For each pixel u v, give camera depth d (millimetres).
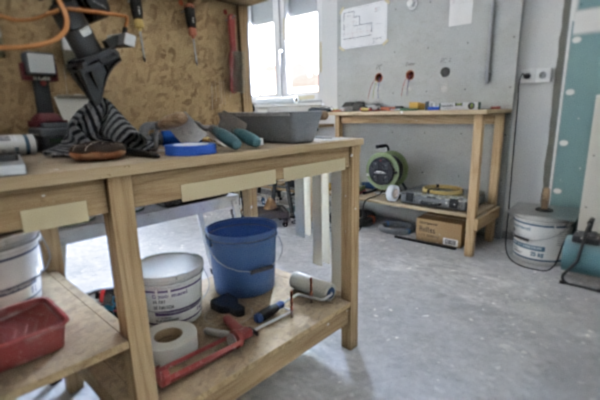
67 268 2272
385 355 1415
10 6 1017
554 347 1444
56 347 760
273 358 1146
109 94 1224
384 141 3060
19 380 680
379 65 2974
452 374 1307
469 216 2289
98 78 881
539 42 2323
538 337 1508
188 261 1306
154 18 1297
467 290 1909
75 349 768
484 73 2492
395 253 2418
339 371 1333
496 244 2542
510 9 2336
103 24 1185
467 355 1407
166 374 947
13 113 1051
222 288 1446
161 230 2983
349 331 1430
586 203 2021
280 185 3519
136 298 795
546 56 2312
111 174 712
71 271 2227
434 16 2638
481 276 2064
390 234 2788
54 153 859
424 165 2873
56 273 1141
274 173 1047
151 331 1138
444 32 2612
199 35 1426
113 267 780
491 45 2438
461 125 2645
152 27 1296
